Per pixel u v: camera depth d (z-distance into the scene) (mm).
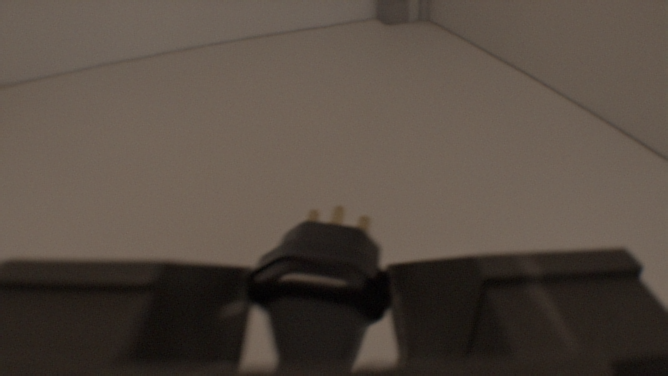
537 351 50
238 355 119
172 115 488
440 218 341
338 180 383
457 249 314
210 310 90
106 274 59
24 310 55
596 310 56
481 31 613
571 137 429
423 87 525
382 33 682
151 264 61
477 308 63
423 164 399
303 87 533
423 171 390
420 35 672
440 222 337
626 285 61
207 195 372
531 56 535
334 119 468
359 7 720
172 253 318
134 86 556
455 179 380
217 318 96
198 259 313
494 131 441
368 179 383
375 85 532
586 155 404
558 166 391
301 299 122
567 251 65
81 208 362
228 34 667
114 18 593
